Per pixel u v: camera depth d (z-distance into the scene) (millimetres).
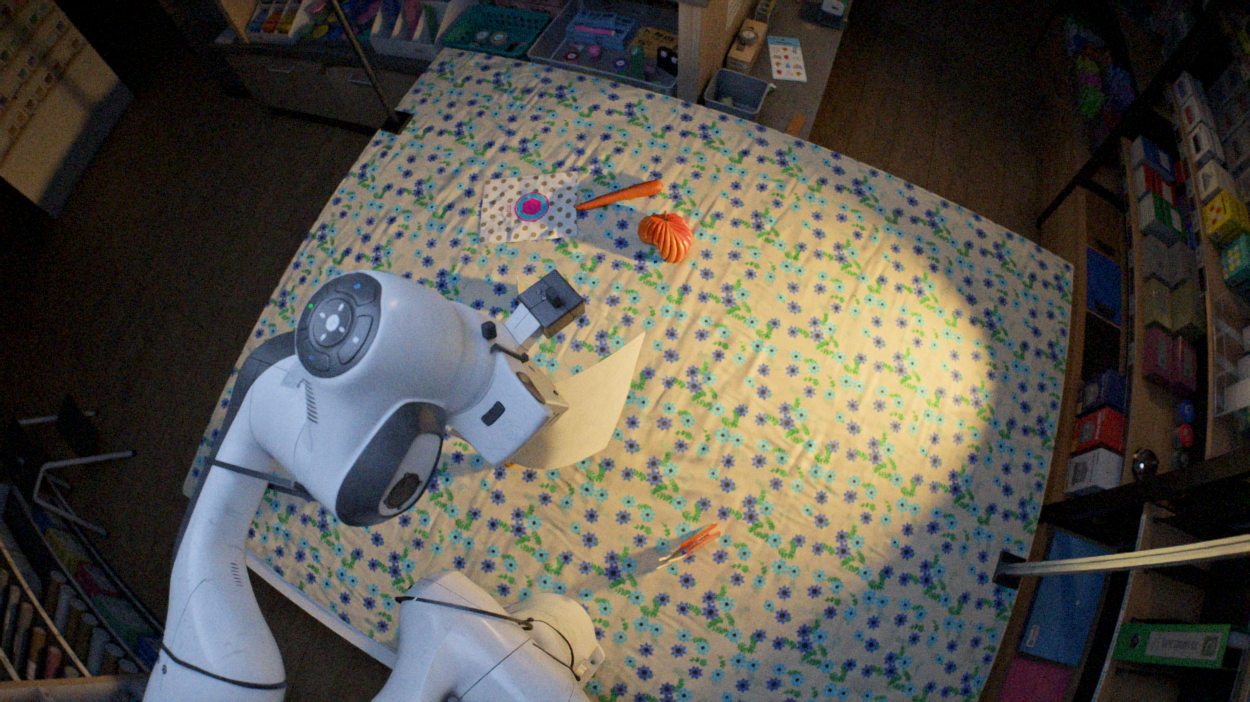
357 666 1545
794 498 942
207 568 349
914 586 879
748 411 993
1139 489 912
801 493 944
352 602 908
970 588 868
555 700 524
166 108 2469
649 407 1003
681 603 896
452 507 961
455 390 423
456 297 1086
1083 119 1722
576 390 720
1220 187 824
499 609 588
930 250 1078
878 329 1030
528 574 921
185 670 291
